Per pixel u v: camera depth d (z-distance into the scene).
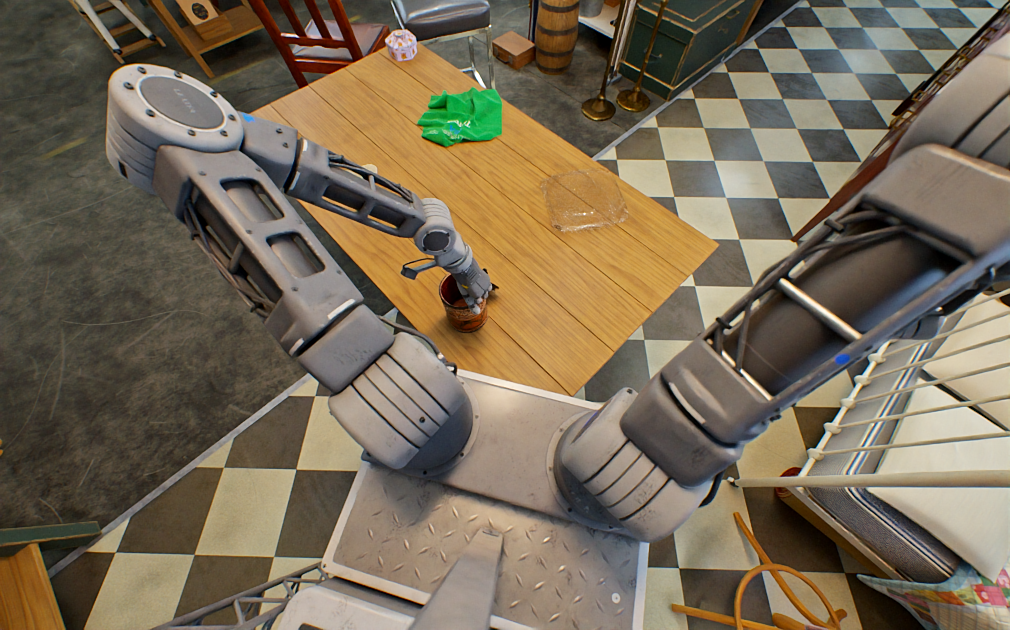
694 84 2.569
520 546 0.514
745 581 1.172
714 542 1.365
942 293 0.208
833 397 1.600
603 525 0.489
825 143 2.301
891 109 2.441
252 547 1.366
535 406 0.561
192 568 1.338
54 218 2.068
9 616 1.103
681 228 1.062
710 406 0.282
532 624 0.476
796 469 1.401
